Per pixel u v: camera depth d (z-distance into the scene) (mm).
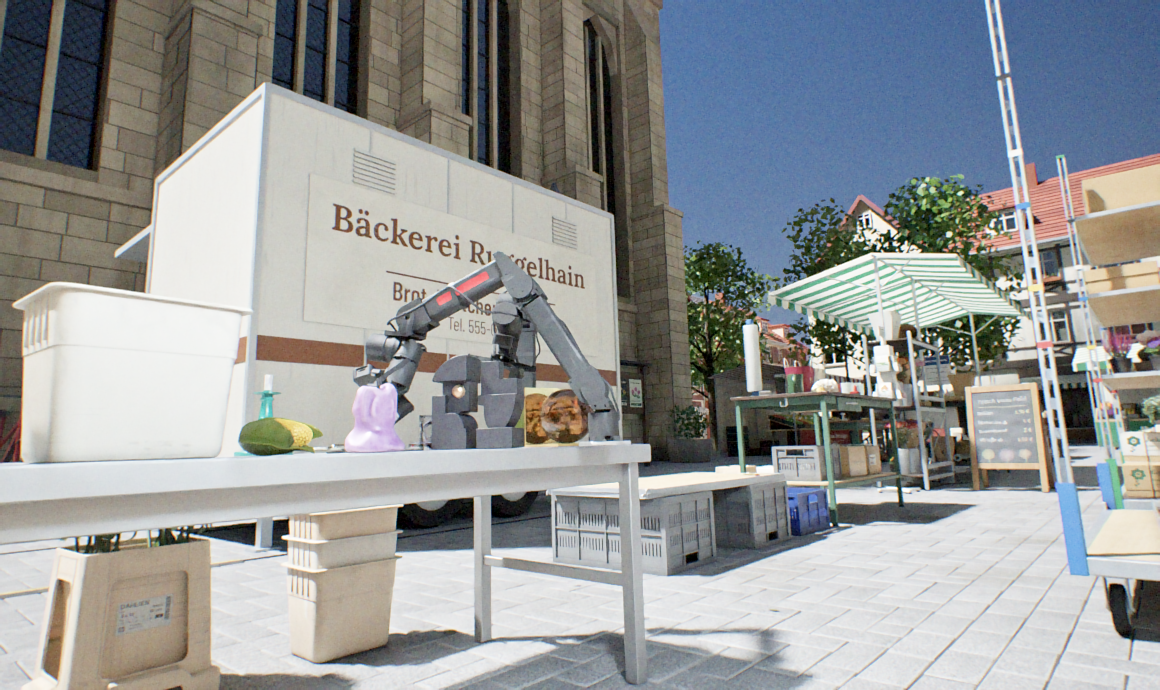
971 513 4283
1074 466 9471
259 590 2495
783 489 3423
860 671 1479
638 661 1424
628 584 1458
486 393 1310
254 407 3458
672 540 2616
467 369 1304
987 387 6100
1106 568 1626
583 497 2848
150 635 1384
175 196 4668
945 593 2162
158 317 913
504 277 1354
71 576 1329
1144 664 1465
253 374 3459
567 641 1756
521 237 5129
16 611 2268
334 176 3991
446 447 1282
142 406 891
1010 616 1877
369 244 4099
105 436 855
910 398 6678
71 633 1275
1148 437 3373
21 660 1710
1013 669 1452
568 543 2883
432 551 3304
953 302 8953
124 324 880
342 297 3912
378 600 1738
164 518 813
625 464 1499
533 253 5207
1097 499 4956
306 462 914
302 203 3812
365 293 4031
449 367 1308
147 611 1382
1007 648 1595
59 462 825
